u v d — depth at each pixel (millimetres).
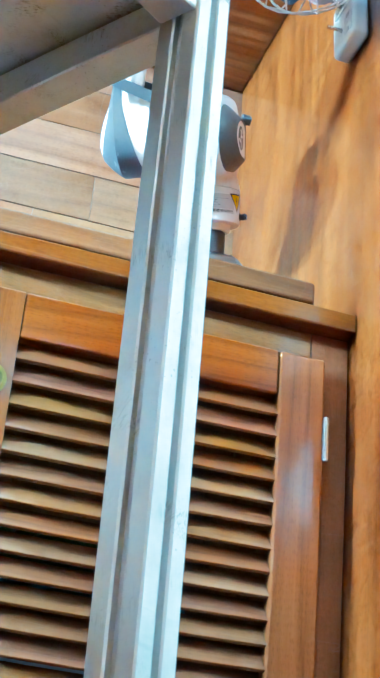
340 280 1493
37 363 1257
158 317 818
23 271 1324
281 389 1335
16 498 1183
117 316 1312
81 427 1252
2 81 1085
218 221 1630
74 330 1287
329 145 1646
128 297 845
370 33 1581
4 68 1088
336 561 1283
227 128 1543
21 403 1230
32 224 1328
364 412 1329
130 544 741
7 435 1222
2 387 1229
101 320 1303
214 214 1620
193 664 1212
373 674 1155
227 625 1201
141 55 1006
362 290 1415
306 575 1242
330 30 1754
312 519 1274
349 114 1594
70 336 1282
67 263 1320
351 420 1360
